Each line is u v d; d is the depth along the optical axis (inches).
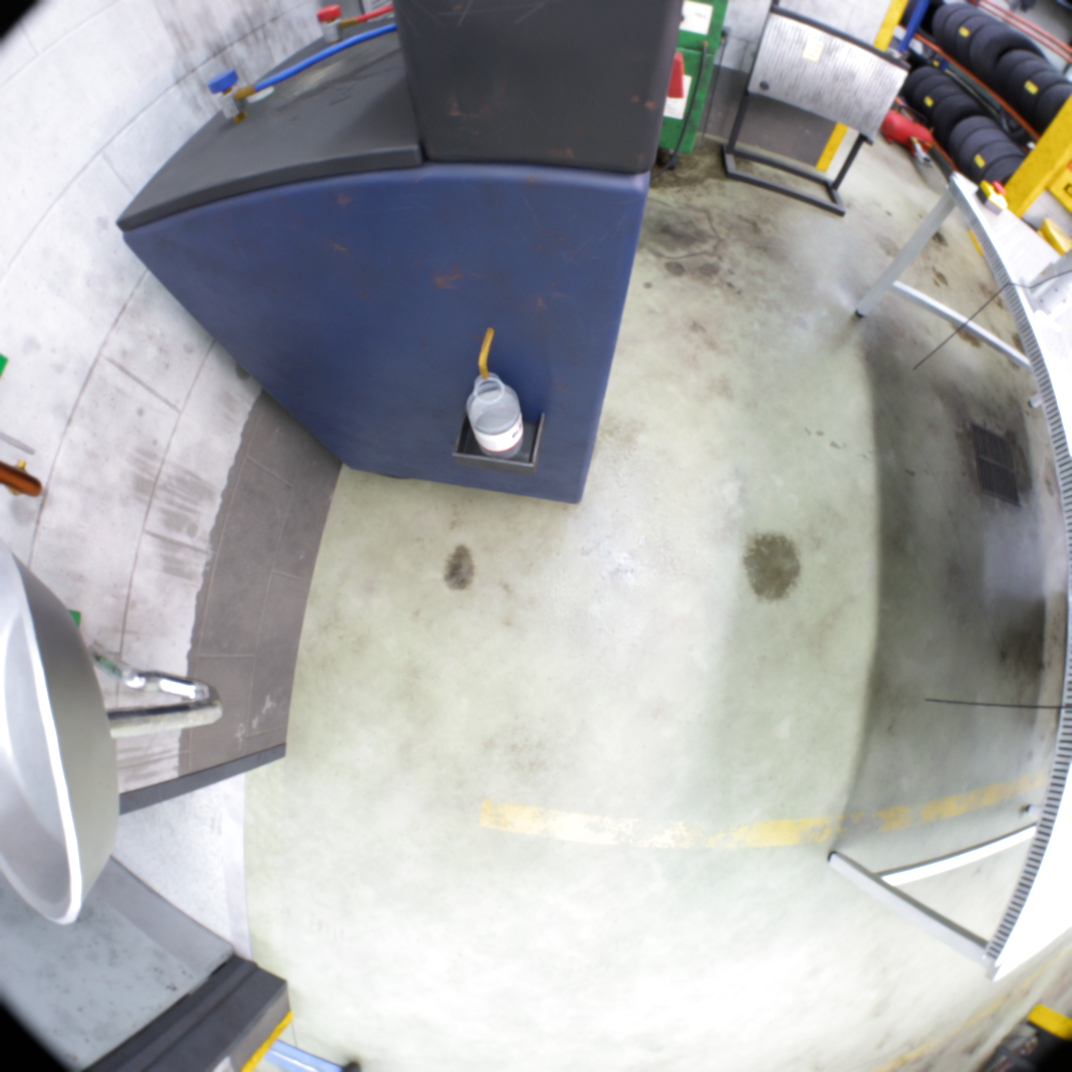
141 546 19.96
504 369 20.15
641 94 6.92
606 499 45.19
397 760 38.69
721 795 37.83
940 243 60.24
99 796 5.86
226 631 29.33
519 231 11.98
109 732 7.35
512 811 37.63
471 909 34.55
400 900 34.52
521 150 9.02
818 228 57.39
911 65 71.30
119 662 15.57
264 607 34.67
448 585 43.03
